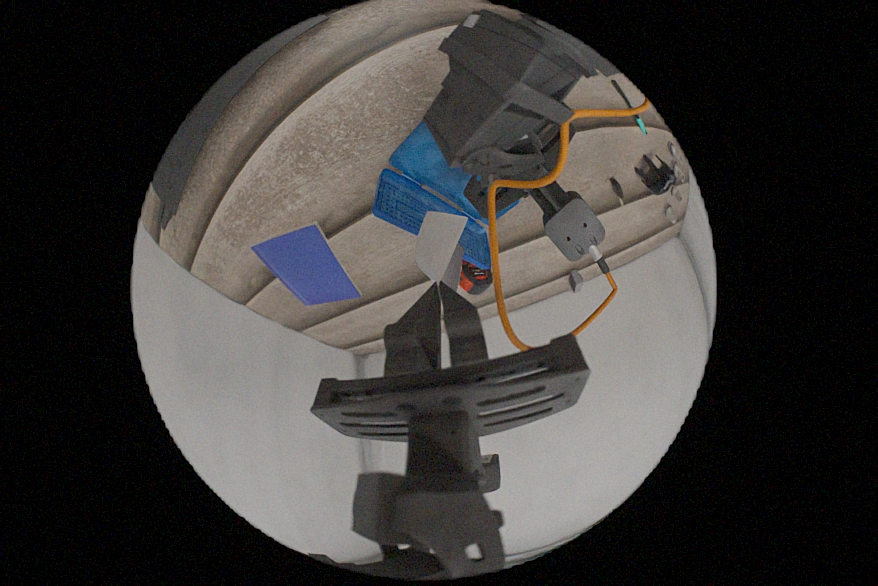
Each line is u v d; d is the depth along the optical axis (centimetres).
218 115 10.4
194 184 19.5
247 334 50.3
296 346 65.8
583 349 55.1
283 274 42.5
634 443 29.7
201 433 22.2
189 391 25.4
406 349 12.9
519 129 10.0
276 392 51.9
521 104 7.2
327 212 33.2
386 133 24.1
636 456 25.6
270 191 27.4
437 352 16.1
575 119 21.0
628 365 44.1
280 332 61.8
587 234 15.7
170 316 26.8
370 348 84.9
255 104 14.8
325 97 18.1
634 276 52.7
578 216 15.3
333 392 12.2
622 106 14.7
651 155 20.9
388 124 23.1
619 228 41.3
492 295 61.0
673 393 26.9
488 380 10.7
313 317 60.7
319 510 37.9
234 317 48.2
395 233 39.2
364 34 11.1
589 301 59.4
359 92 18.6
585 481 33.4
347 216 34.6
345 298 52.7
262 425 42.3
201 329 36.2
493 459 13.8
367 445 70.2
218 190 23.3
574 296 62.8
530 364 10.0
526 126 9.7
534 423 52.5
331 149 24.6
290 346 63.7
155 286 22.0
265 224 32.2
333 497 46.4
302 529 25.8
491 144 11.4
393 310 61.7
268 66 10.2
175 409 17.2
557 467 41.6
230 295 46.9
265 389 48.9
